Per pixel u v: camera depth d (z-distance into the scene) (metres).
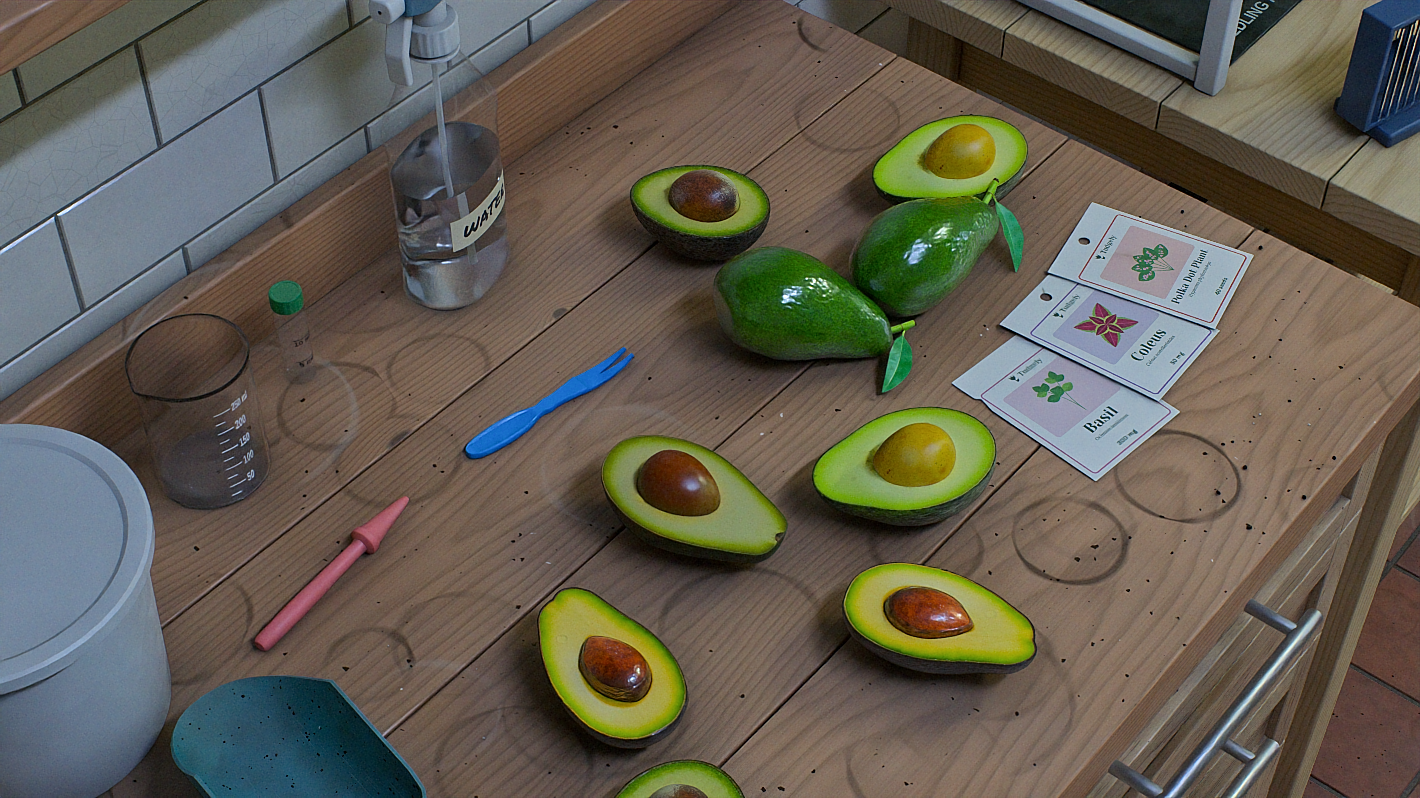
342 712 1.096
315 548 1.238
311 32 1.290
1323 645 1.826
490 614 1.204
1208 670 1.359
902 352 1.338
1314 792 2.186
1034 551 1.237
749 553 1.196
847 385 1.331
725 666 1.179
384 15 1.201
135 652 1.084
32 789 1.085
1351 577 1.756
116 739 1.100
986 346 1.356
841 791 1.121
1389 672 2.294
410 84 1.247
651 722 1.115
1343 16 1.641
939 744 1.142
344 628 1.197
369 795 1.098
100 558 1.060
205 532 1.246
